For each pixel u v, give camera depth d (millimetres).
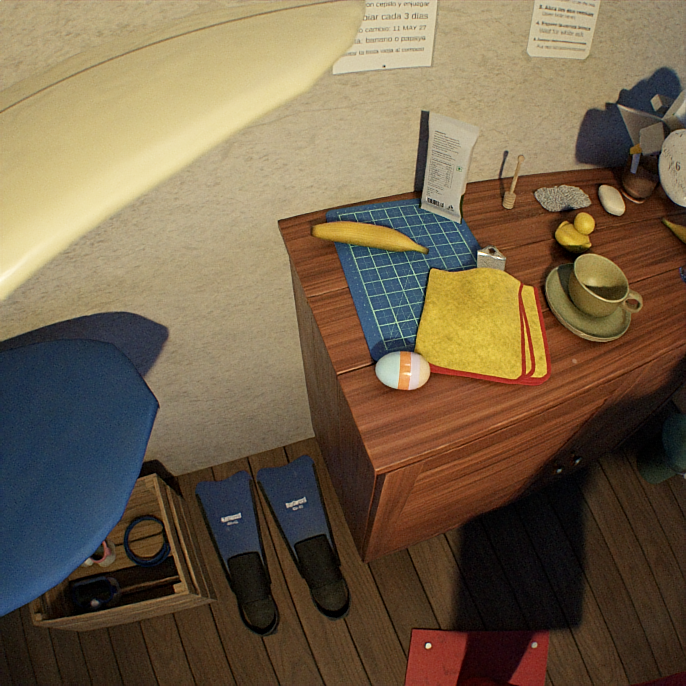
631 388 703
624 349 608
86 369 544
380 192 768
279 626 1129
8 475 440
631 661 1006
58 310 697
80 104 157
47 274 631
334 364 587
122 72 180
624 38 603
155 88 152
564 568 1215
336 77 564
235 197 674
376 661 1076
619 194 787
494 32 561
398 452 522
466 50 579
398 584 1209
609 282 632
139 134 130
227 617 1134
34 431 482
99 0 351
